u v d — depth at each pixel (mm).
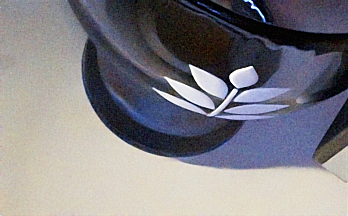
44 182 134
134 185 140
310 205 154
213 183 147
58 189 135
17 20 141
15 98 137
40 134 137
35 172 134
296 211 152
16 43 140
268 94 92
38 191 133
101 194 138
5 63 138
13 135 135
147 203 140
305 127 159
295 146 156
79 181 137
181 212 142
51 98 139
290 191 153
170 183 143
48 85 140
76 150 138
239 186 149
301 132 158
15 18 141
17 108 136
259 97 93
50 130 137
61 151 137
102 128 141
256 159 152
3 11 141
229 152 150
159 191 142
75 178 137
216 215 145
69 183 136
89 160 139
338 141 101
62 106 140
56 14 145
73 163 137
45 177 135
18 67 139
